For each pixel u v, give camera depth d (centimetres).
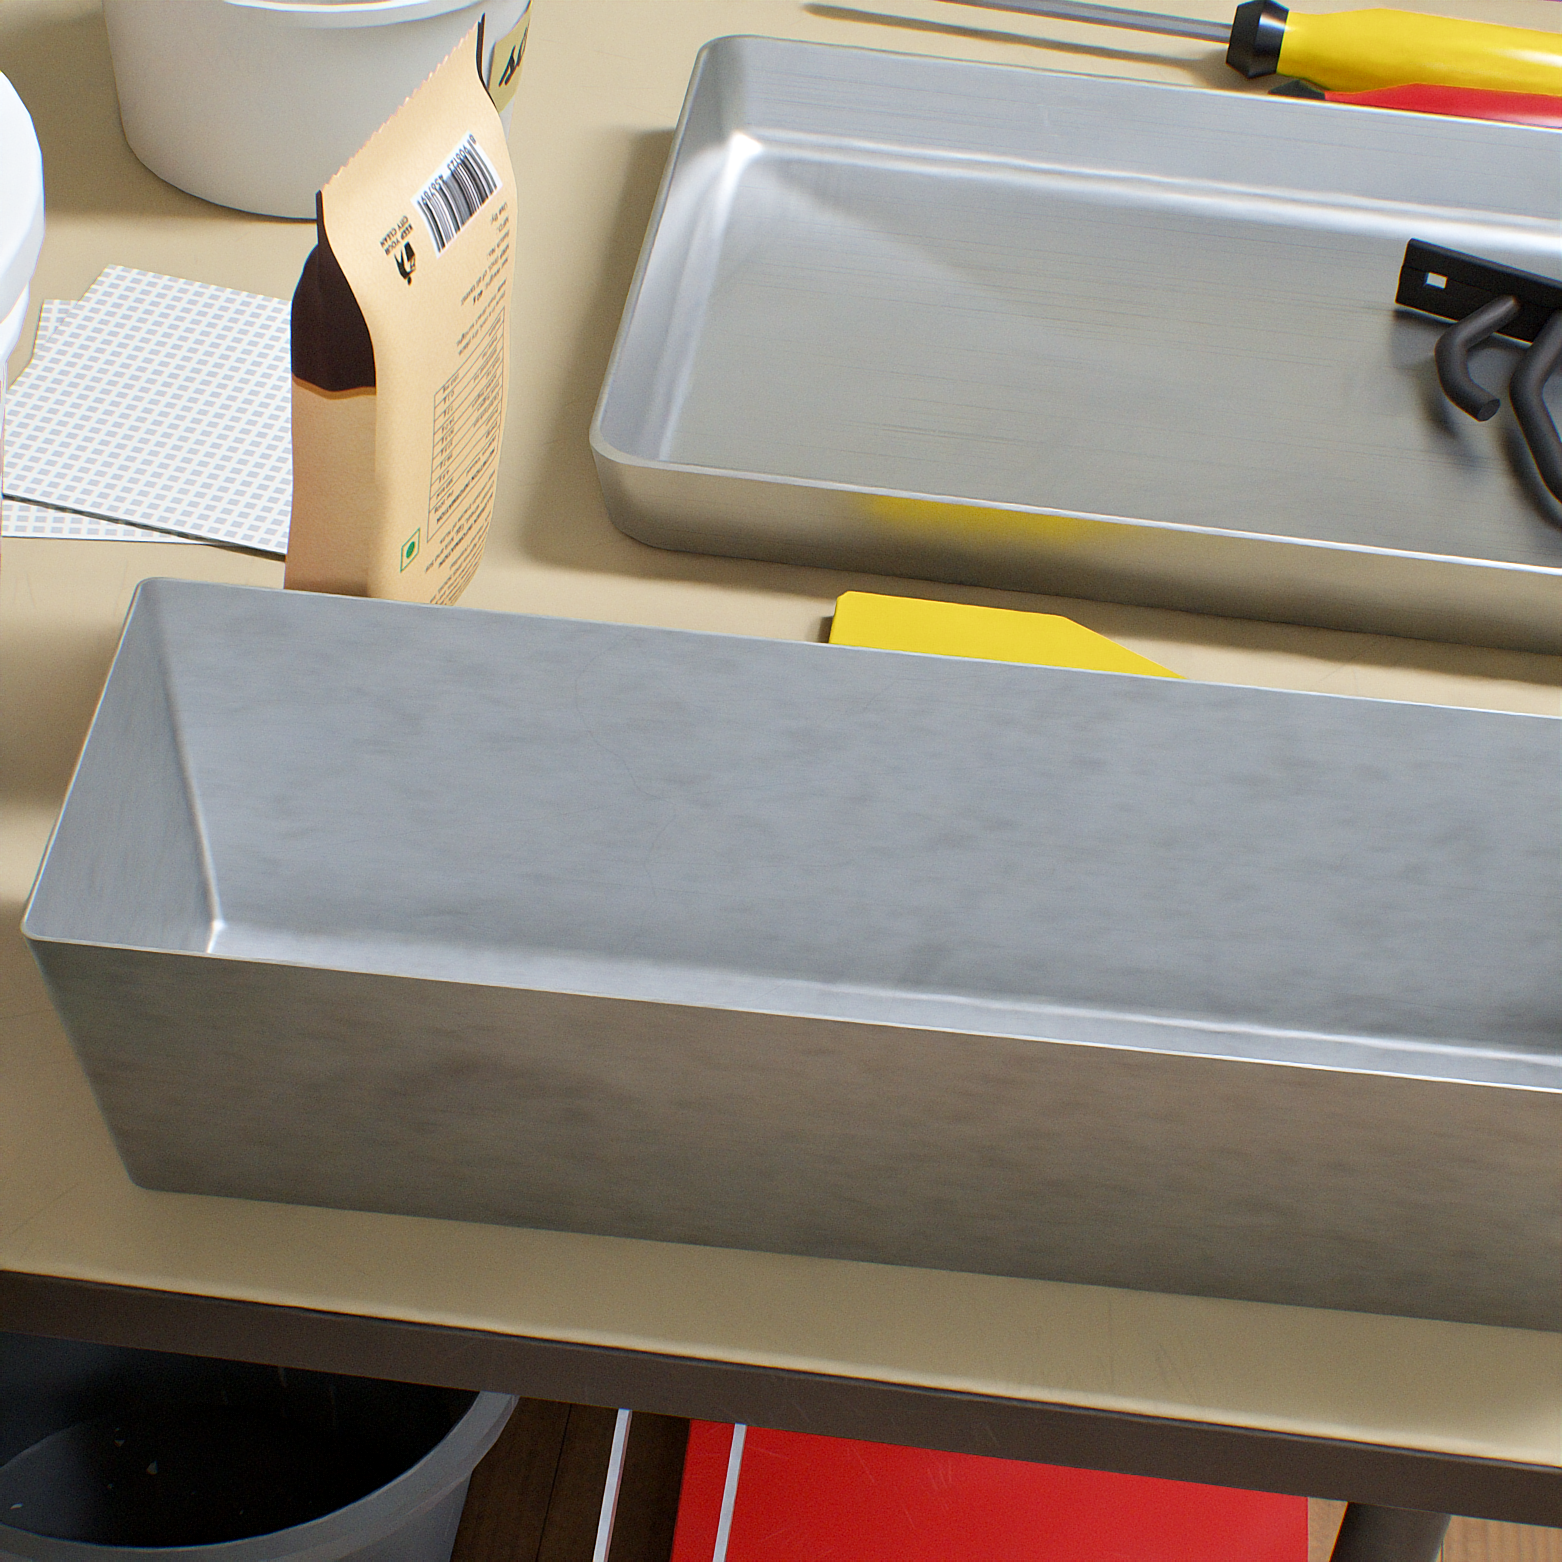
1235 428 102.4
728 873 85.2
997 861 84.6
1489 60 112.9
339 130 104.5
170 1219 80.6
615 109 112.1
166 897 83.4
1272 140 109.1
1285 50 113.9
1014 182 110.0
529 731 83.4
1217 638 96.5
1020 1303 80.5
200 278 104.7
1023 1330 79.9
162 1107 78.3
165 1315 79.7
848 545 96.1
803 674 82.1
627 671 82.4
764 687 82.4
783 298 105.3
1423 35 113.1
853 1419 79.6
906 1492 144.4
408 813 84.9
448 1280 79.9
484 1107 77.3
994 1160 77.2
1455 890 84.2
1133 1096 75.0
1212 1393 79.1
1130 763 82.9
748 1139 77.4
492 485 89.4
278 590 81.8
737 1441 106.2
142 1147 79.6
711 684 82.4
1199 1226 78.5
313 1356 80.1
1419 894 84.3
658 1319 79.5
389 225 80.1
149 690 82.2
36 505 97.2
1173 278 107.2
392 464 82.9
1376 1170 76.3
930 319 105.1
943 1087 75.3
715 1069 75.5
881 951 86.2
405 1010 74.8
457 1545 163.4
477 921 86.4
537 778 84.1
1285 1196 77.4
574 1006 74.2
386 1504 138.6
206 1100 78.0
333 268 78.8
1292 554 94.4
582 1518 164.9
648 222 108.0
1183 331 105.4
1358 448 102.1
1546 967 85.2
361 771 84.3
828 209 108.6
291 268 105.3
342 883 86.1
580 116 111.7
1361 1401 79.2
